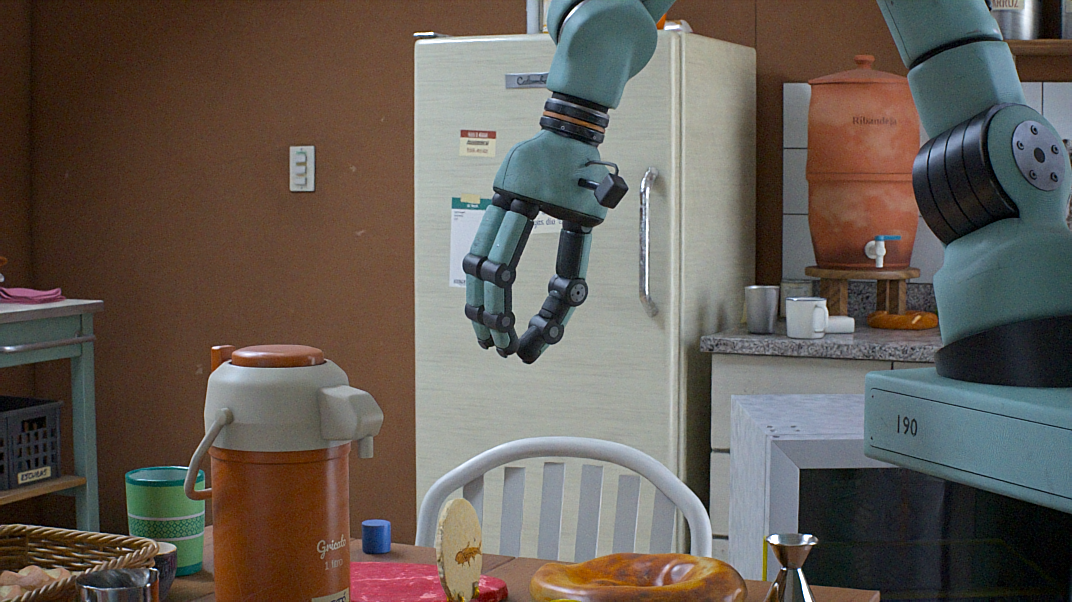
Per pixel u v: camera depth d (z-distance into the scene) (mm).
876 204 3490
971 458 1353
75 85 4744
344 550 1423
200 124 4564
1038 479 1271
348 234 4388
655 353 3381
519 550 2107
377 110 4327
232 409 1375
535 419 3502
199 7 4542
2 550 1646
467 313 1496
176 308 4639
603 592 1583
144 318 4690
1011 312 1413
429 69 3551
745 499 2487
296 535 1382
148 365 4695
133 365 4718
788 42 3861
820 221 3555
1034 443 1276
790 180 3874
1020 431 1292
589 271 3429
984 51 1485
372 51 4322
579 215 1486
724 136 3629
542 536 2102
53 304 4158
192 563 1809
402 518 4379
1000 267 1425
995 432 1322
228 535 1392
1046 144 1471
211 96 4543
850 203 3501
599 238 3415
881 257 3438
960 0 1501
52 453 4231
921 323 3509
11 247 4772
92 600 1309
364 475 4418
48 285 4834
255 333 4532
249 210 4514
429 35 3550
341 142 4379
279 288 4490
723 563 1667
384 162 4328
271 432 1367
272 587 1381
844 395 2663
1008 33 3481
